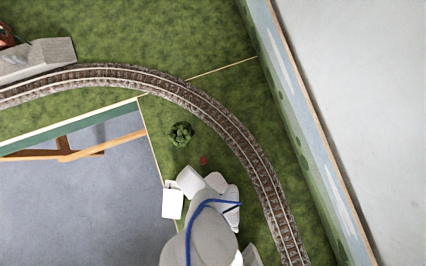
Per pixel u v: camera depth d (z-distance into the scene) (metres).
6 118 0.554
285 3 0.398
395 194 0.293
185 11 0.593
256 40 0.543
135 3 0.595
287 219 0.518
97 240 1.324
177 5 0.595
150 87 0.563
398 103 0.242
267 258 0.518
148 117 0.557
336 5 0.282
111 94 0.564
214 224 0.211
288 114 0.503
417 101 0.220
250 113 0.560
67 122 0.566
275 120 0.558
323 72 0.357
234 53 0.580
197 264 0.192
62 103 0.560
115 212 1.344
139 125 1.412
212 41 0.583
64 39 0.572
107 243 1.322
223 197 0.377
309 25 0.351
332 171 0.392
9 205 1.345
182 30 0.587
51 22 0.587
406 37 0.210
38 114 0.556
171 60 0.576
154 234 1.330
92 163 1.380
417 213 0.268
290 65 0.411
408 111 0.233
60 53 0.559
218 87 0.568
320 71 0.364
